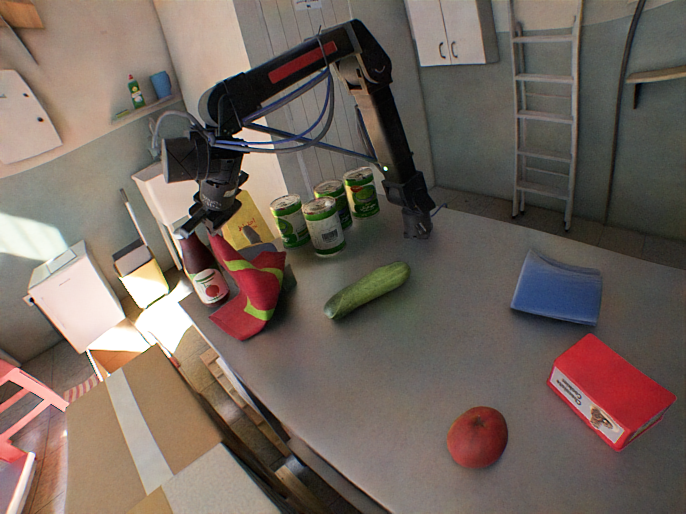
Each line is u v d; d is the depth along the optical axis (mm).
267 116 1783
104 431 466
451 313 546
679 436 286
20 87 1619
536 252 572
